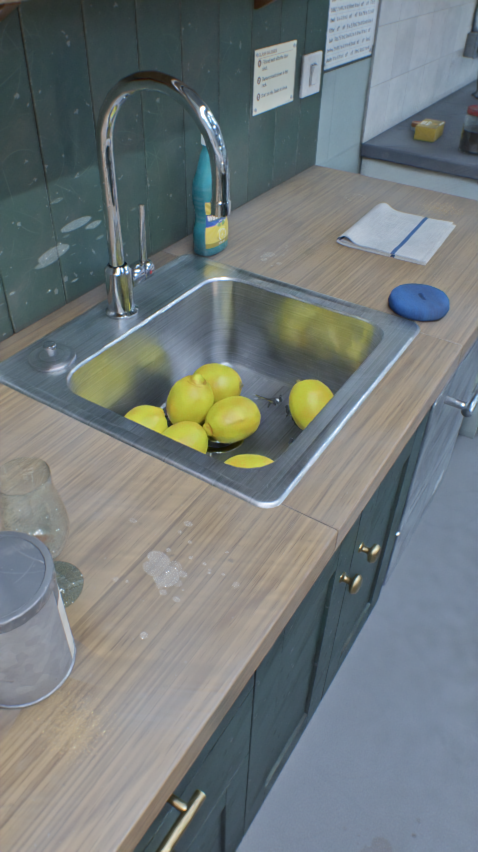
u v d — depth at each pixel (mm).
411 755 1375
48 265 967
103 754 490
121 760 487
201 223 1143
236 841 1090
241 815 1036
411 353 939
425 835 1253
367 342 1024
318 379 1117
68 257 997
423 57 2004
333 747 1387
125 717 513
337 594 1036
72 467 739
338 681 1507
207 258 1176
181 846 764
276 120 1375
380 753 1378
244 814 1068
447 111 2163
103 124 819
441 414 1325
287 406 1077
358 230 1248
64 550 645
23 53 797
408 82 1971
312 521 681
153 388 1067
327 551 665
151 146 1066
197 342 1139
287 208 1377
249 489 713
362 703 1466
